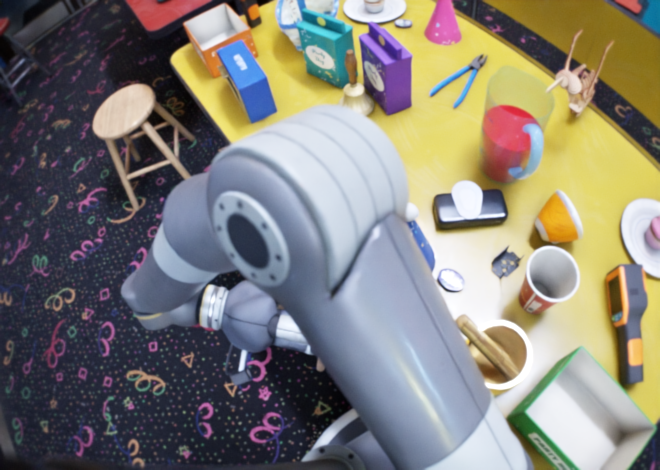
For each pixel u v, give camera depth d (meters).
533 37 2.097
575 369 0.592
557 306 0.673
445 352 0.253
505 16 2.212
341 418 1.084
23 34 2.903
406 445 0.261
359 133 0.243
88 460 1.307
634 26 0.881
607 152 0.808
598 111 1.229
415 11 1.107
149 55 2.438
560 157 0.815
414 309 0.243
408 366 0.243
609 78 1.090
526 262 0.720
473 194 0.764
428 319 0.248
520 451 0.295
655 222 0.655
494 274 0.718
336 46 0.864
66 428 1.374
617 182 0.770
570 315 0.662
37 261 1.781
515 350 0.643
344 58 0.906
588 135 0.835
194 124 2.036
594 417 0.569
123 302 1.615
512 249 0.735
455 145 0.858
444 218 0.751
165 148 1.629
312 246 0.214
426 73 0.971
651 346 0.605
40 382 1.478
